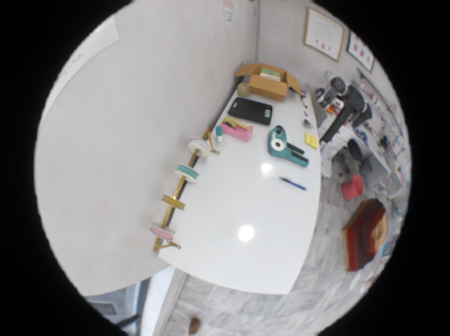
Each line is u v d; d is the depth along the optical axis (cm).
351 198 109.6
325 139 82.0
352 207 112.4
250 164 51.0
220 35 30.5
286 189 46.0
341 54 40.1
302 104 67.5
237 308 77.8
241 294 88.0
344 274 65.5
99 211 14.8
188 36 19.1
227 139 56.4
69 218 6.7
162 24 10.1
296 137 55.8
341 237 98.4
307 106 66.8
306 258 98.2
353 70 44.6
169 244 35.9
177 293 80.6
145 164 27.1
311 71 91.3
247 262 35.9
